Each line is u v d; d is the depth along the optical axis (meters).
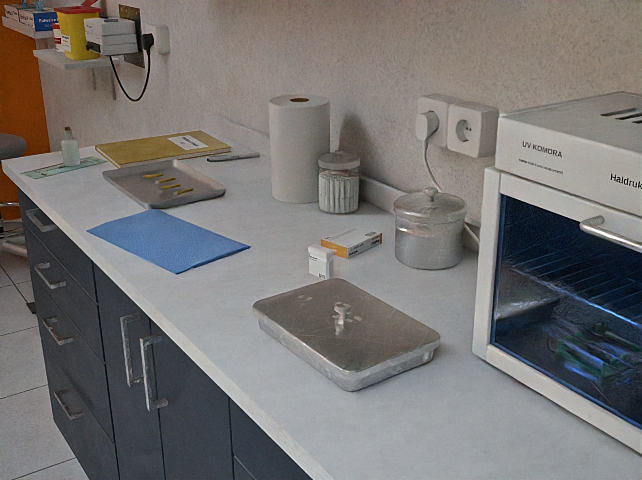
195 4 2.283
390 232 1.560
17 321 3.170
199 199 1.734
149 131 2.801
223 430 1.208
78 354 1.903
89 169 1.969
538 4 1.260
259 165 1.988
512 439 0.941
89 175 1.923
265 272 1.389
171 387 1.373
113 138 3.146
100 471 1.976
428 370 1.085
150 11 2.567
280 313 1.159
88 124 3.383
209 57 2.280
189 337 1.176
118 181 1.875
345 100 1.760
